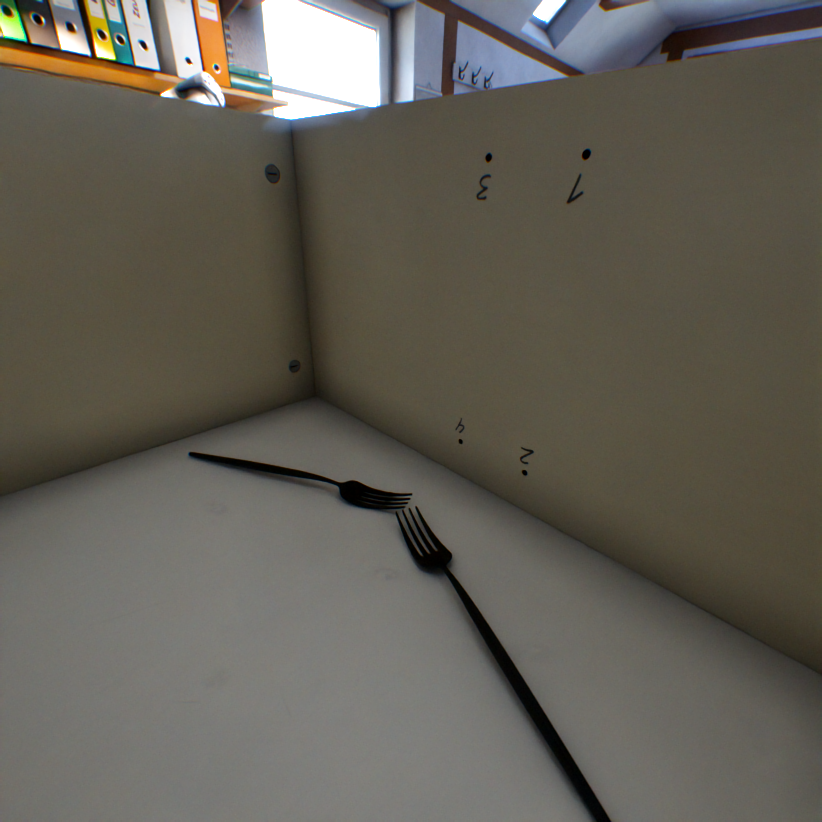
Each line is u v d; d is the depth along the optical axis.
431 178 0.292
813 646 0.222
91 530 0.294
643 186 0.208
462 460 0.364
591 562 0.288
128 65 1.473
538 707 0.195
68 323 0.313
